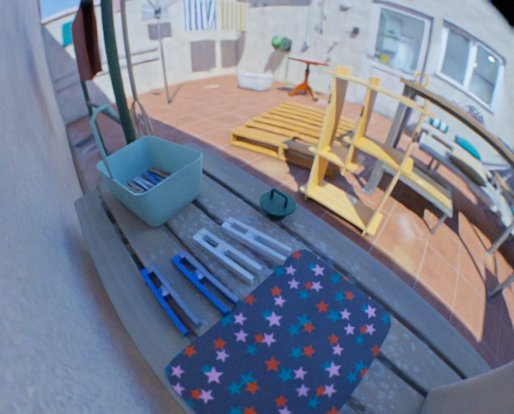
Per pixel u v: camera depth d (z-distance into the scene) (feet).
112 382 0.569
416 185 3.083
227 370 0.732
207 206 1.324
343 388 0.658
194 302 0.926
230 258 1.082
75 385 0.359
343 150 2.961
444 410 0.359
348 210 3.239
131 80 1.638
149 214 1.090
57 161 2.066
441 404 0.404
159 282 0.984
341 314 0.876
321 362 0.742
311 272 1.023
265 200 1.214
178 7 7.185
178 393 0.664
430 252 2.889
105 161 0.961
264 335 0.828
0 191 0.424
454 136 5.425
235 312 0.894
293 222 1.246
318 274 1.015
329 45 7.805
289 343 0.803
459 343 0.669
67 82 6.489
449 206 2.682
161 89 10.238
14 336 0.248
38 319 0.395
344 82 2.183
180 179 1.123
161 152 1.439
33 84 1.402
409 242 3.037
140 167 1.509
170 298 0.929
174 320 0.816
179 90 9.541
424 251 2.906
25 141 0.866
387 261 2.795
